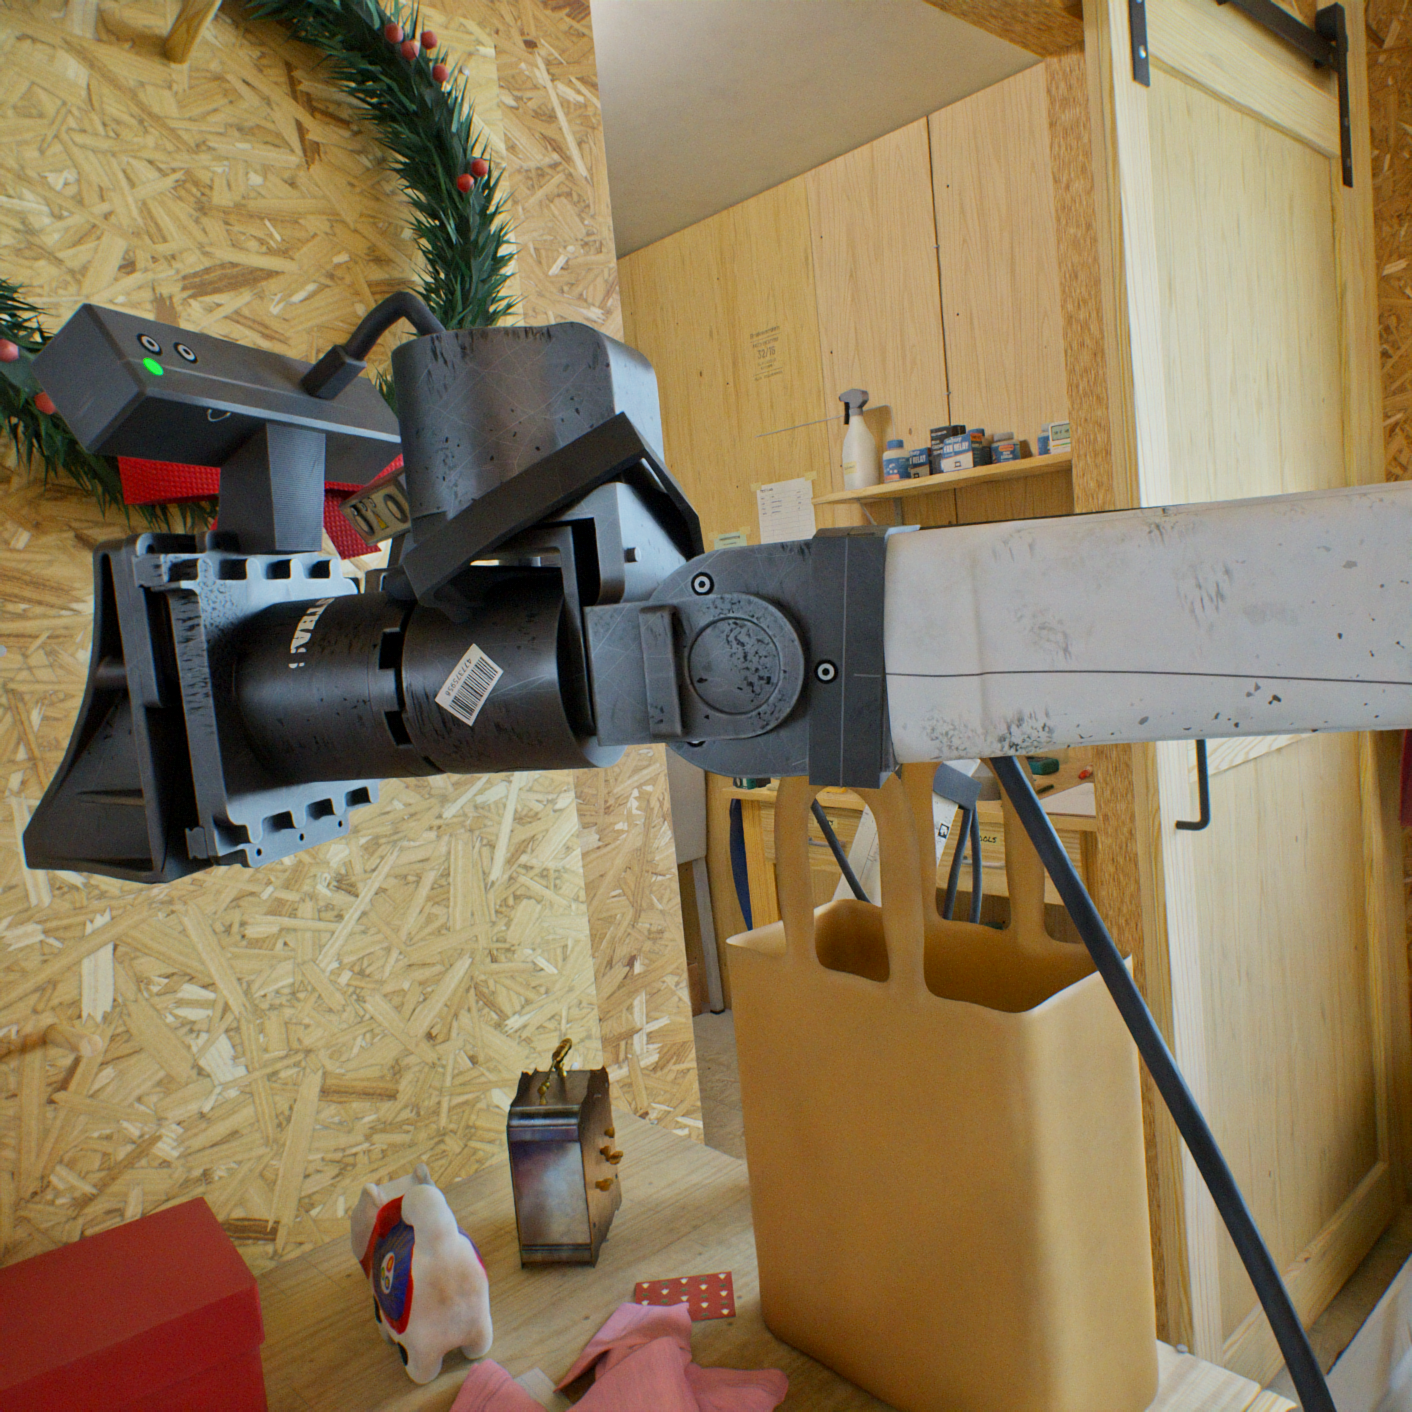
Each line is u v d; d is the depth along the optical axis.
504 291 0.892
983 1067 0.506
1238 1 1.765
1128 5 1.493
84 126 0.692
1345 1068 2.071
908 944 0.532
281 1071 0.771
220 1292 0.582
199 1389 0.573
